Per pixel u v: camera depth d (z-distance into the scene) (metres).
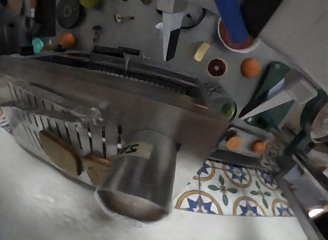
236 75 0.378
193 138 0.138
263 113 0.399
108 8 0.327
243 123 0.458
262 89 0.360
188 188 0.363
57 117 0.132
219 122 0.123
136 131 0.146
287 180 0.426
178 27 0.086
